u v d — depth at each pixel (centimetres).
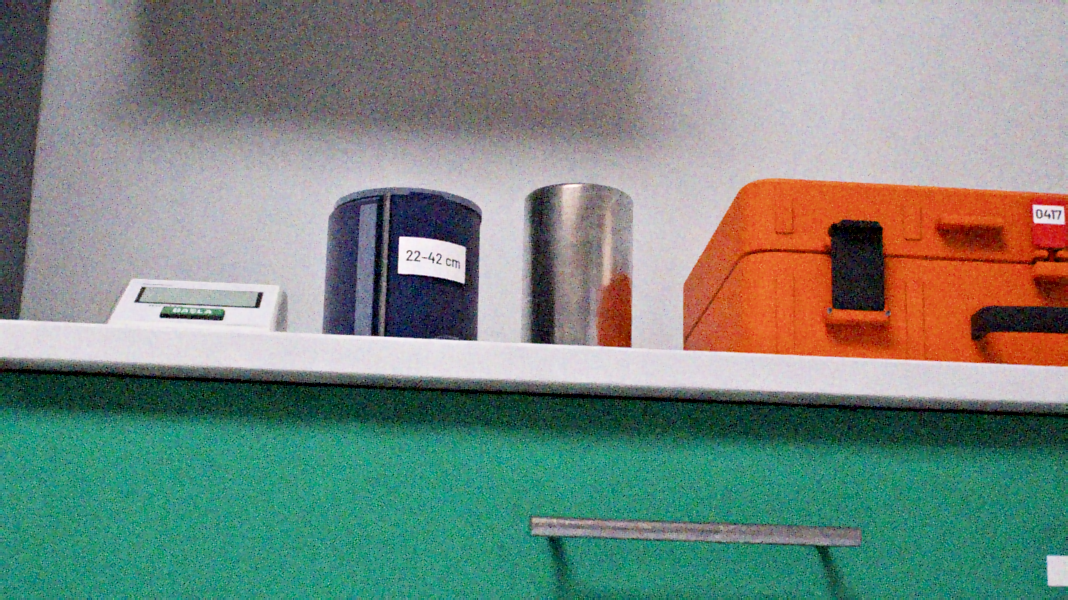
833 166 168.0
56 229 161.6
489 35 168.9
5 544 113.5
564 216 140.5
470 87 167.5
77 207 162.3
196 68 166.2
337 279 132.5
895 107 169.8
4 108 147.4
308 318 161.2
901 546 117.2
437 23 168.8
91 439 115.5
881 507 117.8
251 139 164.9
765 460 118.1
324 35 167.8
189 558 114.1
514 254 163.9
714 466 117.7
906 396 117.7
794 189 128.1
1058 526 118.2
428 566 114.9
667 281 164.2
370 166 165.0
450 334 131.1
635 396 118.6
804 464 118.2
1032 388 118.3
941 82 170.8
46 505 114.3
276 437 116.3
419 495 116.0
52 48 165.8
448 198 133.1
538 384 116.5
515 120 167.0
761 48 170.4
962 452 119.0
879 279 125.5
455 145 166.0
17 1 150.3
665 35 170.1
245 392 116.9
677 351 117.6
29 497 114.3
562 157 166.4
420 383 116.9
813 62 170.4
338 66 167.2
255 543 114.6
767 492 117.5
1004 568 117.3
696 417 118.4
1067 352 126.5
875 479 118.2
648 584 115.6
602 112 167.8
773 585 116.1
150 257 161.6
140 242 161.9
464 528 115.7
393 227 131.7
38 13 159.7
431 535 115.4
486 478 116.6
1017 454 119.3
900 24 172.0
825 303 126.2
